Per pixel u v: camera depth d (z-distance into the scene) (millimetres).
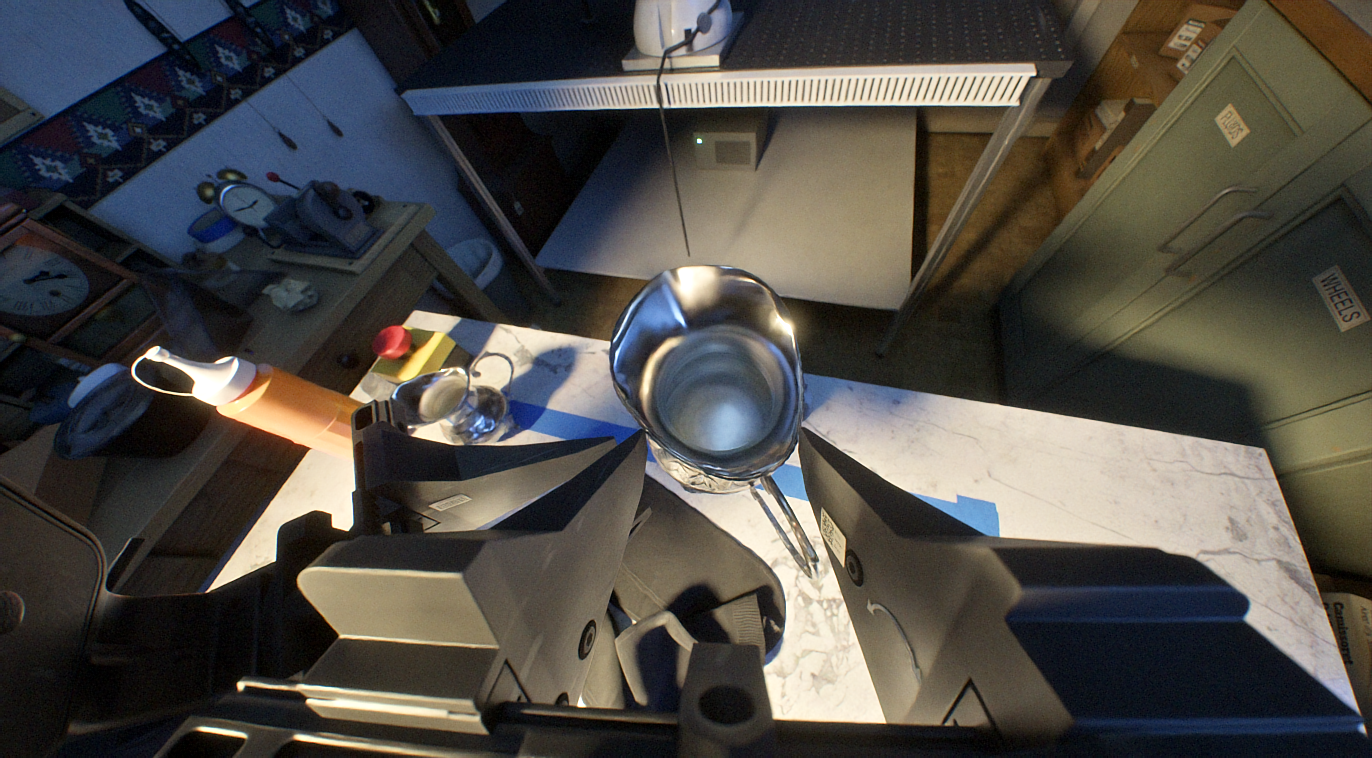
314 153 1066
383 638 57
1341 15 436
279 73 961
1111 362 729
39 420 572
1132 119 1194
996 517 293
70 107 688
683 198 1503
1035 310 1013
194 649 84
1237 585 247
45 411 577
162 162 811
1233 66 582
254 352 647
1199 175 614
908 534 67
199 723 54
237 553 385
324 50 1036
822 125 1603
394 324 801
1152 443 299
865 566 80
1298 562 246
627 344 120
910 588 64
